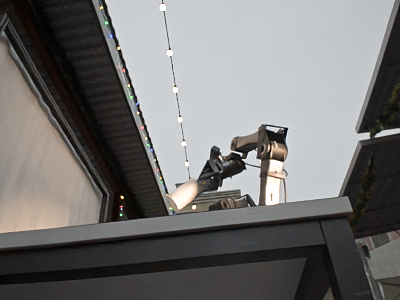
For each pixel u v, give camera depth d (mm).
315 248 595
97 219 2099
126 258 615
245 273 806
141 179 3245
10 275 626
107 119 2609
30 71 1454
